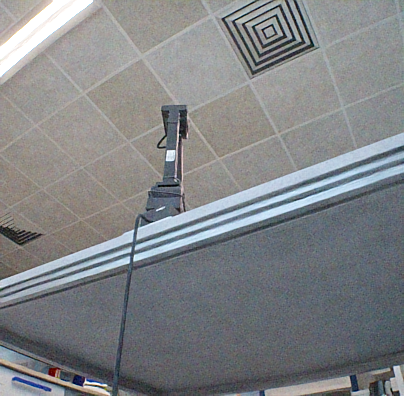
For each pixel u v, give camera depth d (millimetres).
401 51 2453
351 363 1493
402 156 553
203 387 1780
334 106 2859
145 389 1782
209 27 2371
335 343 1285
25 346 1253
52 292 871
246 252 794
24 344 1263
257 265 837
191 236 695
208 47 2487
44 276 879
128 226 4115
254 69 2620
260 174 3472
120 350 568
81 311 1052
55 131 3054
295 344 1277
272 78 2676
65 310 1050
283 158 3310
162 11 2281
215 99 2824
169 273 866
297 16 2295
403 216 697
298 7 2256
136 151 3243
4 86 2683
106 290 940
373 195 579
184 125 1206
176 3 2240
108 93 2773
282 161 3340
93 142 3159
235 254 800
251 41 2456
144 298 974
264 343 1261
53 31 2323
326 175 610
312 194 619
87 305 1017
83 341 1265
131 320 1096
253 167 3401
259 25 2361
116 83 2706
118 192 3670
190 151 3249
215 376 1620
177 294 953
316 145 3185
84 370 1467
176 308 1022
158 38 2431
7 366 1720
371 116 2922
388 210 682
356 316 1089
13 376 1745
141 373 1592
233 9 2265
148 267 754
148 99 2824
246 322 1104
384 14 2248
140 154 3271
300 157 3299
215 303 995
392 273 879
